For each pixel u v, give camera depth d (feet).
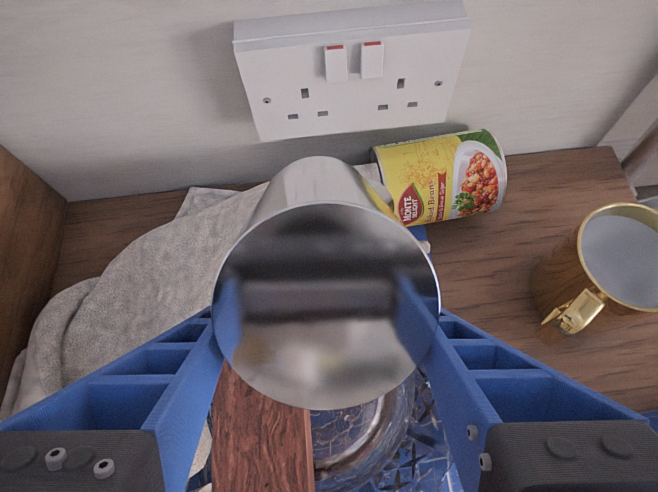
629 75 1.151
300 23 0.875
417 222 1.212
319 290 0.327
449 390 0.304
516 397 0.286
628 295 1.171
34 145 1.162
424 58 0.911
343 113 1.041
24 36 0.866
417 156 1.144
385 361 0.348
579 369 1.142
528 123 1.298
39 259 1.237
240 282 0.322
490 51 1.029
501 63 1.067
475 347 0.328
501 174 1.143
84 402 0.273
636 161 1.348
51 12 0.826
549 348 1.167
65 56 0.919
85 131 1.134
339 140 1.281
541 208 1.345
